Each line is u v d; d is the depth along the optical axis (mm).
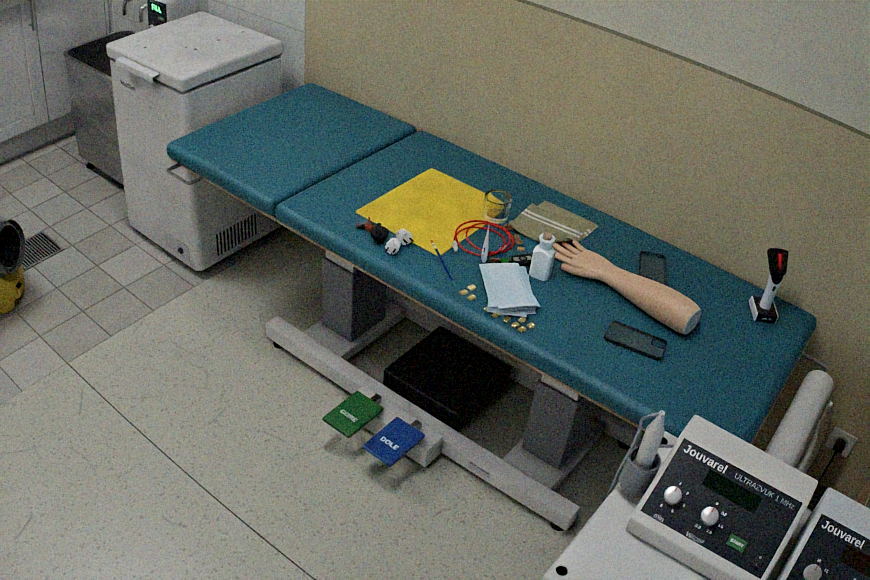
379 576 2191
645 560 1378
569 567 1358
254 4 3082
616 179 2451
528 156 2617
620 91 2307
